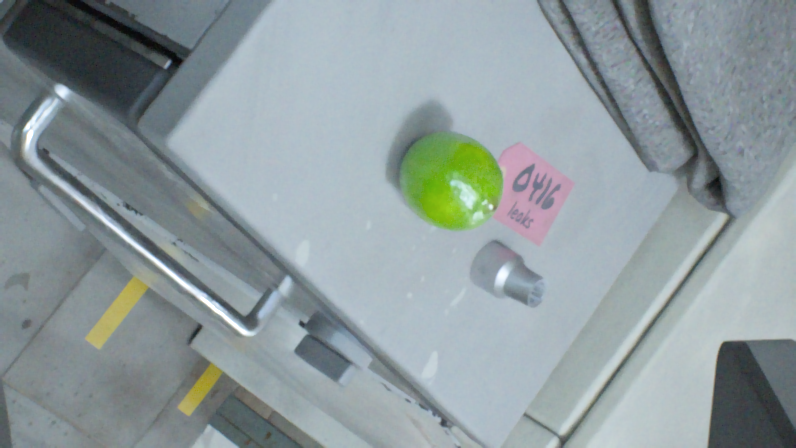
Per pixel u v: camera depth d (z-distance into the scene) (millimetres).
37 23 704
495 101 803
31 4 712
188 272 940
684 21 722
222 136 649
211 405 2106
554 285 947
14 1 719
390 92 728
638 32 773
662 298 1095
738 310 1147
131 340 1916
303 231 723
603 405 1066
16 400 1804
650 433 1118
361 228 759
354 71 700
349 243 757
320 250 740
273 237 708
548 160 873
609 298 1109
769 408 126
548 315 959
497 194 729
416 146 738
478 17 757
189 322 1989
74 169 1398
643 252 1120
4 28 715
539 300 851
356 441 1902
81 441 1927
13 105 1077
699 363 1132
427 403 980
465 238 840
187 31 657
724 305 1120
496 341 921
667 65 804
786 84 873
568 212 919
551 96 845
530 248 902
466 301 871
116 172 996
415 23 719
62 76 680
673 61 756
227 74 636
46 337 1796
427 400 962
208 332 1993
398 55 720
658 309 1095
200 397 2076
